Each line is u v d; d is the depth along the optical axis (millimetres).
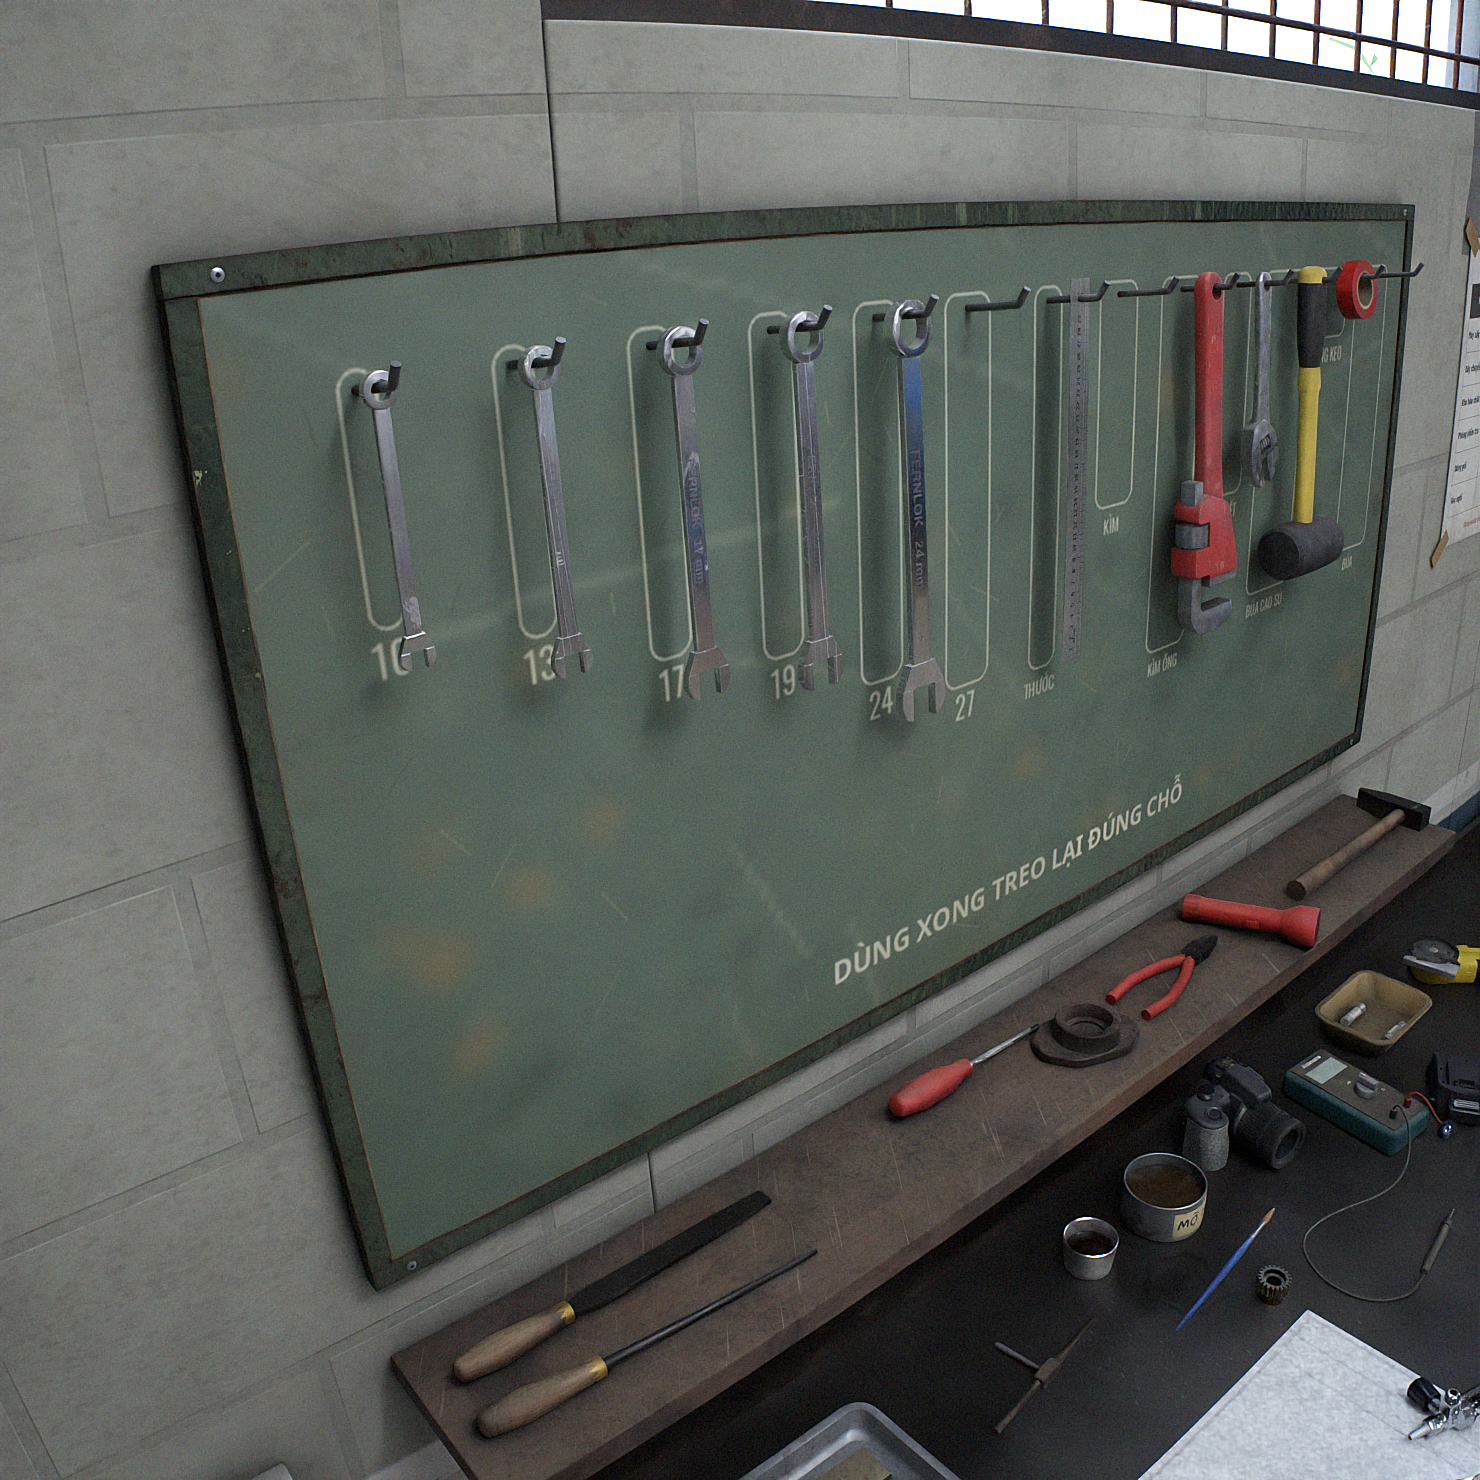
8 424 598
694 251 805
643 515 839
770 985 1043
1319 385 1256
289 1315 852
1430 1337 1188
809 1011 1083
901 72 883
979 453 1023
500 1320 948
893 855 1094
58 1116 710
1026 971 1303
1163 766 1335
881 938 1115
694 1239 1012
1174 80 1074
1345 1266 1290
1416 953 1752
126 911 707
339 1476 920
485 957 858
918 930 1145
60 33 558
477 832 827
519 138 724
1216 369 1133
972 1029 1264
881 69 871
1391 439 1479
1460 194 1481
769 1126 1116
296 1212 834
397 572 704
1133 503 1174
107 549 647
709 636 849
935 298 863
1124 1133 1509
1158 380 1148
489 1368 889
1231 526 1195
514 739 825
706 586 837
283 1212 827
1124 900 1388
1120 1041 1211
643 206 788
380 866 789
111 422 630
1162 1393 1167
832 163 869
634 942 938
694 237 799
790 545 925
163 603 674
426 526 745
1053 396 1061
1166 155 1094
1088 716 1220
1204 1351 1209
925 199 931
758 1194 1060
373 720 759
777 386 877
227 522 668
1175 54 1154
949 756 1104
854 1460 1119
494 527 774
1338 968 1809
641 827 912
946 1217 1027
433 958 832
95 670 660
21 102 557
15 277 579
